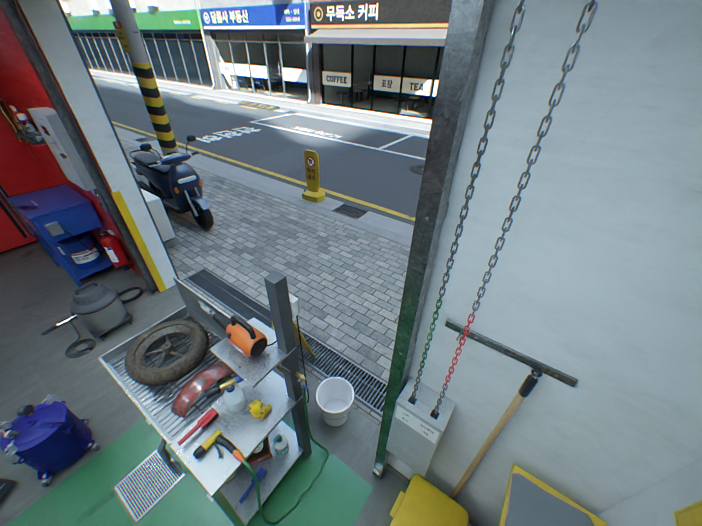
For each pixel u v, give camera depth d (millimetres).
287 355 1322
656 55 497
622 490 960
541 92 605
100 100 2351
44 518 1756
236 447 1385
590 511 1088
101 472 1945
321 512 1801
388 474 1968
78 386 2422
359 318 3089
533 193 701
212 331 2013
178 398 1564
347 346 2800
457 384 1181
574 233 691
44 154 3442
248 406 1541
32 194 3221
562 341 836
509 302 874
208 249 4056
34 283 3422
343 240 4319
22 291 3311
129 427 2174
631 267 658
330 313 3138
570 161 632
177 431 1495
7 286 3372
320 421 2235
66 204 3038
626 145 570
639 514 884
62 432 1835
